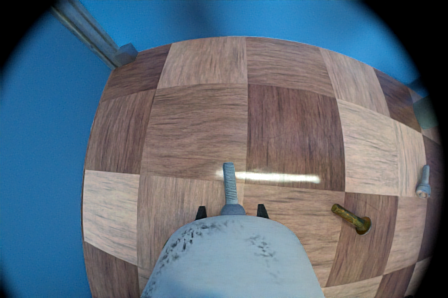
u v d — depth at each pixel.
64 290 0.115
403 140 0.094
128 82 0.174
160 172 0.151
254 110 0.138
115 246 0.157
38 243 0.096
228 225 0.052
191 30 0.143
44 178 0.112
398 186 0.095
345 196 0.114
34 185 0.098
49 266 0.104
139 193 0.154
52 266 0.108
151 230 0.149
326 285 0.109
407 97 0.088
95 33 0.105
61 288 0.111
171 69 0.161
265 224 0.053
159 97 0.160
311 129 0.126
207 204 0.140
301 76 0.130
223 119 0.143
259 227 0.050
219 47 0.152
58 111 0.117
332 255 0.112
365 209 0.107
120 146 0.164
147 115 0.160
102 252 0.161
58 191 0.134
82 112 0.157
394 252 0.088
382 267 0.091
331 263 0.111
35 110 0.085
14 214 0.070
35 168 0.098
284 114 0.132
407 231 0.084
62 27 0.068
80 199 0.173
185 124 0.150
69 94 0.126
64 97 0.119
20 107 0.065
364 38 0.073
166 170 0.150
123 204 0.157
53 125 0.115
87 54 0.127
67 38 0.084
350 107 0.117
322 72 0.125
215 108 0.146
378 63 0.093
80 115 0.154
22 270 0.064
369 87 0.109
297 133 0.129
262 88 0.138
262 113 0.136
